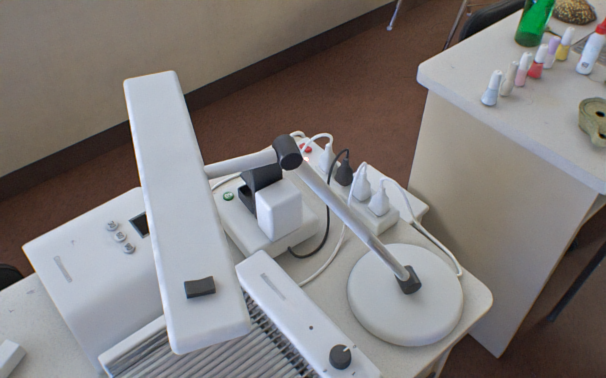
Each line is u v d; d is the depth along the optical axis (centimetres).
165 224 44.6
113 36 187.2
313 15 245.6
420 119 227.7
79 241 74.9
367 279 80.1
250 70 239.3
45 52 174.9
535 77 118.3
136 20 189.3
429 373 102.5
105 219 77.6
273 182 80.2
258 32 229.9
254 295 71.5
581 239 183.7
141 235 75.6
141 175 48.8
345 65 255.1
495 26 134.2
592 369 152.0
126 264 72.2
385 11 277.8
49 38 173.0
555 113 110.7
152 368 65.4
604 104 107.3
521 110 111.4
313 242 87.9
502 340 148.1
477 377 150.4
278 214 77.4
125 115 209.9
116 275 71.0
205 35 212.6
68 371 72.9
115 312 69.4
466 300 80.4
